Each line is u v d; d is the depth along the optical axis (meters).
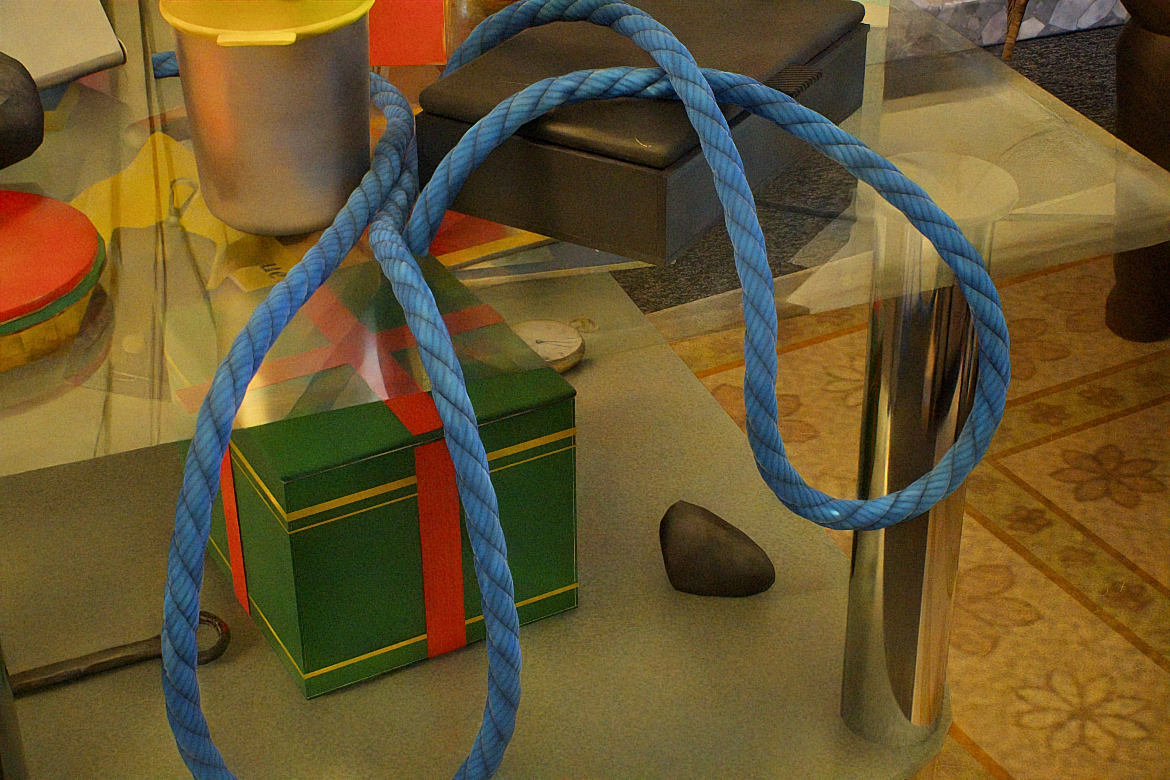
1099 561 1.153
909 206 0.621
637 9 0.645
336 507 0.795
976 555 1.160
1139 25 1.259
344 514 0.799
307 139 0.626
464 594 0.850
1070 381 1.327
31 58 0.749
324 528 0.797
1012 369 1.341
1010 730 1.028
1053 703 1.046
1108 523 1.186
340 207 0.646
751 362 0.599
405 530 0.818
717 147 0.610
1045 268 1.465
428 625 0.847
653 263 0.629
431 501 0.817
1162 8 1.226
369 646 0.837
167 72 0.760
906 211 0.622
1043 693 1.053
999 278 1.452
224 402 0.547
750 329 0.598
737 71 0.659
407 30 0.767
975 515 1.195
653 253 0.627
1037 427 1.278
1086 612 1.112
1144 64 1.254
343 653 0.832
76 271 0.609
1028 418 1.288
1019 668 1.071
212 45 0.608
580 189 0.631
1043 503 1.205
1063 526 1.184
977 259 0.620
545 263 1.148
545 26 0.696
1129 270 1.344
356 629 0.830
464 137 0.622
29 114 0.685
